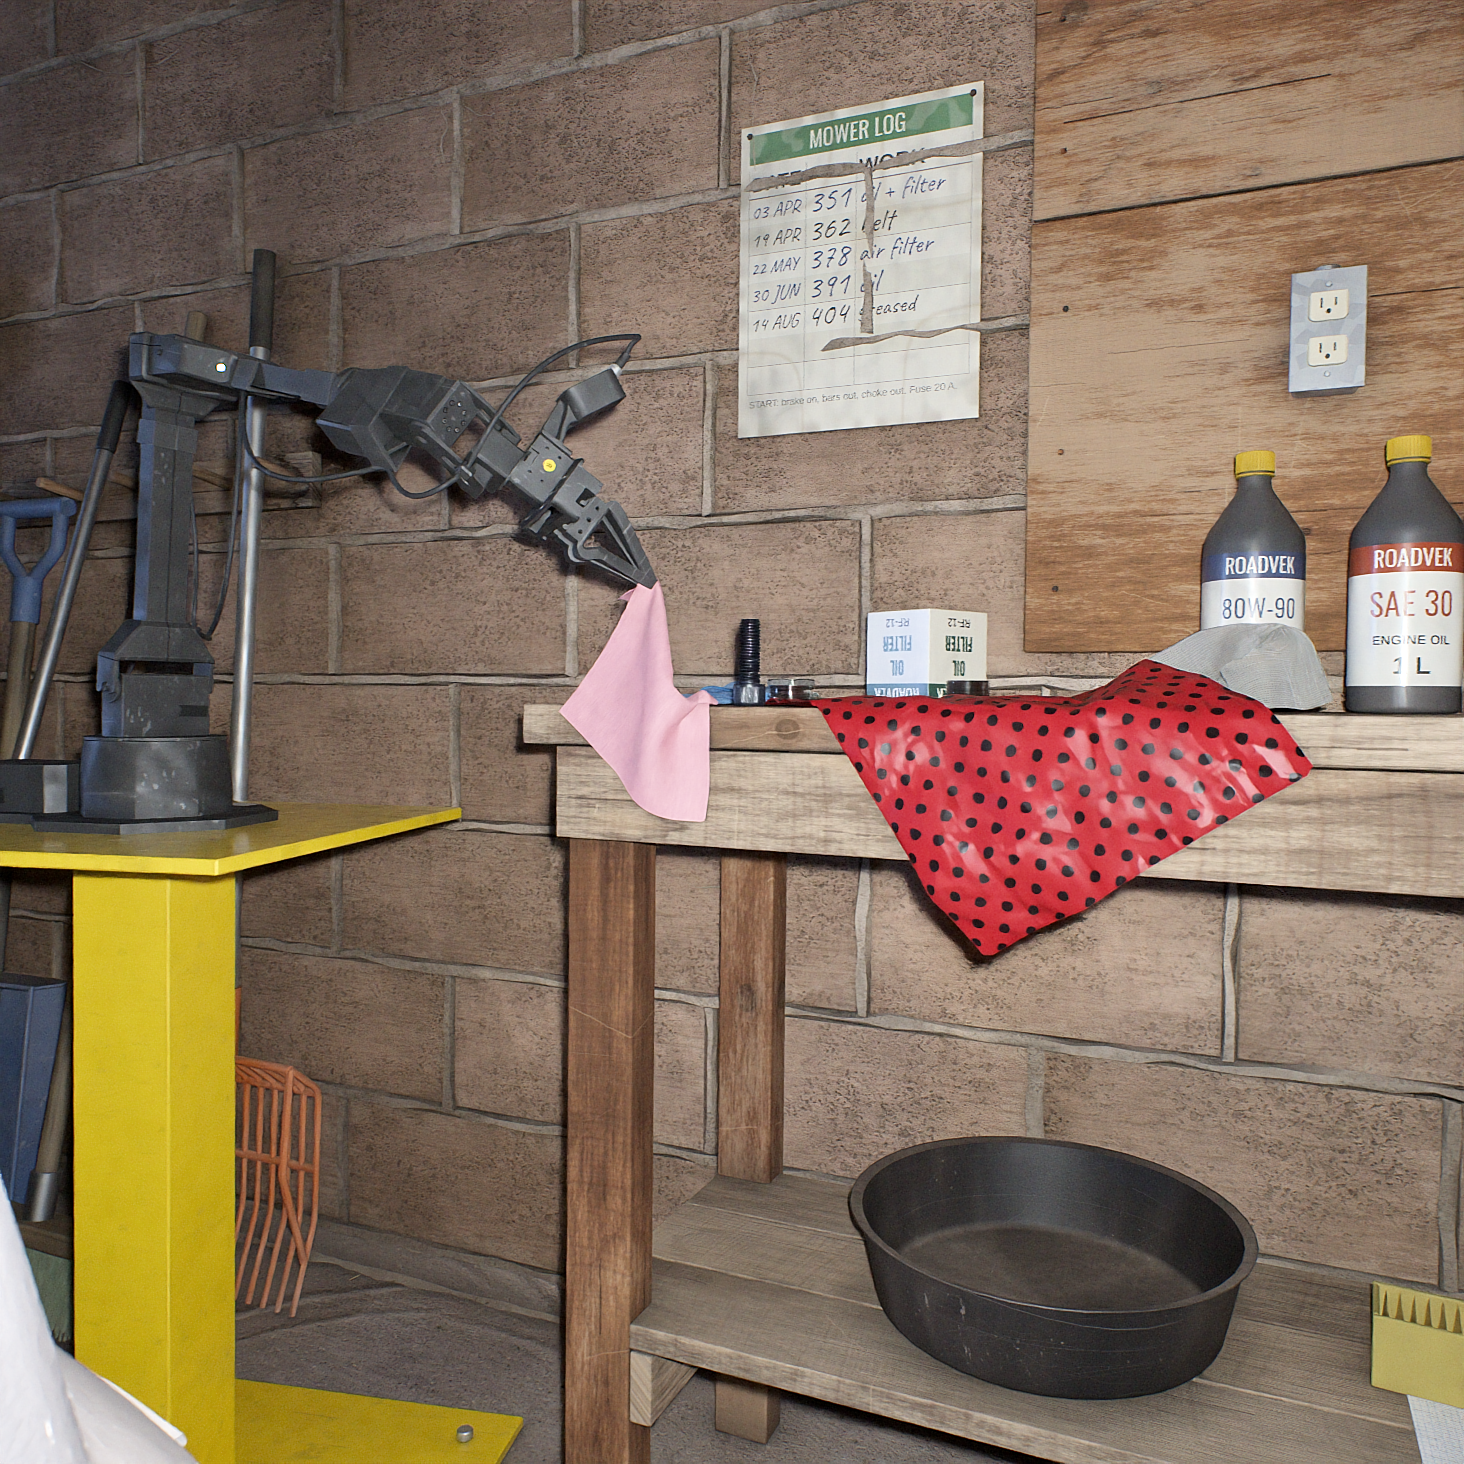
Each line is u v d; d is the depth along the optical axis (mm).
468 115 1603
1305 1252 1211
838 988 1411
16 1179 1704
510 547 1590
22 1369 132
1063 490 1241
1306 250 1144
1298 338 1102
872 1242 1009
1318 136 1138
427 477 1643
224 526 1798
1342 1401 913
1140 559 1211
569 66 1534
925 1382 932
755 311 1434
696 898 1487
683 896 1494
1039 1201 1199
